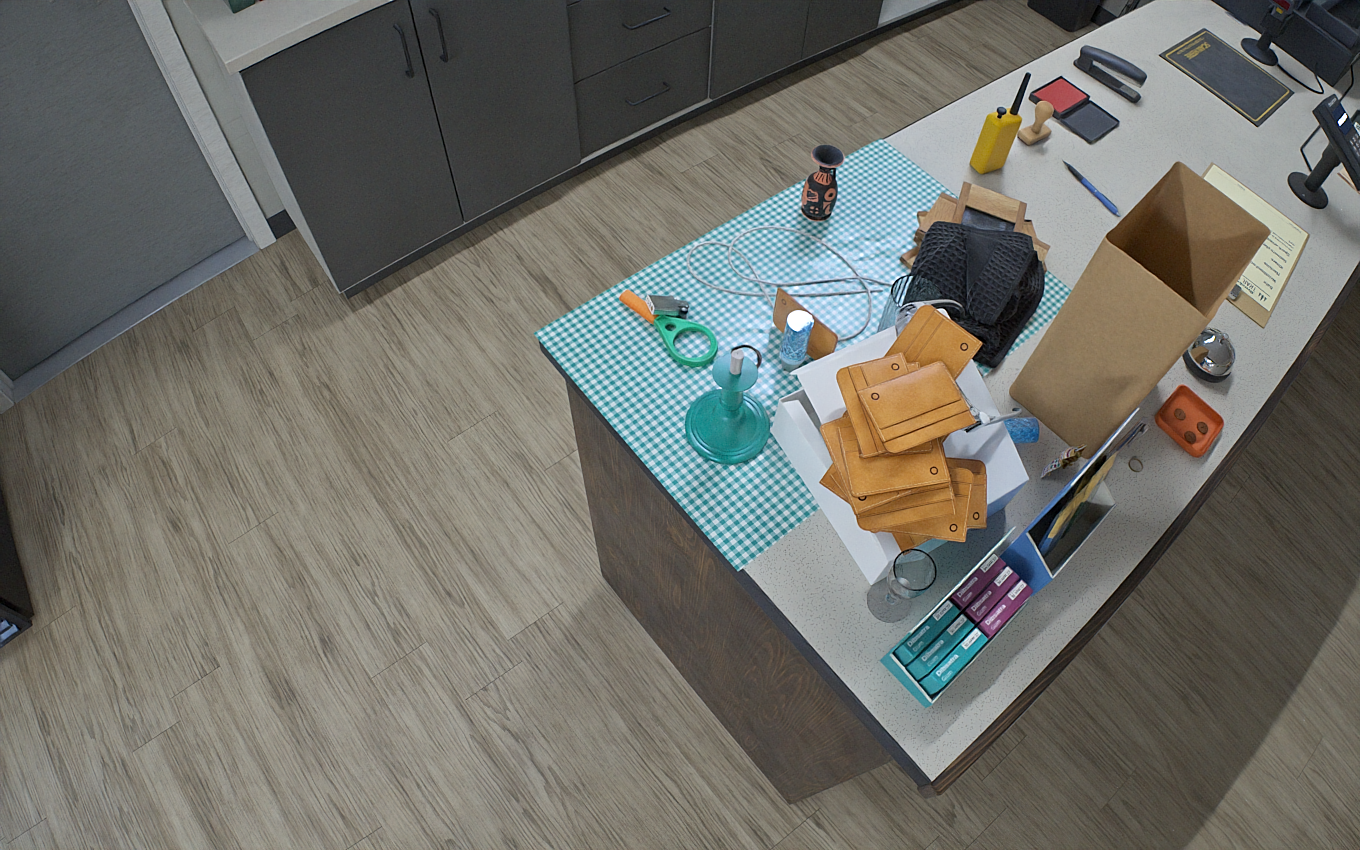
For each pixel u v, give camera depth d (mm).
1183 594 1801
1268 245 1171
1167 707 1656
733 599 1040
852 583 881
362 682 1691
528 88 2017
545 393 2086
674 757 1626
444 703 1674
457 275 2288
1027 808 1555
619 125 2367
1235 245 825
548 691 1695
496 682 1703
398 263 2278
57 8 1493
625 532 1356
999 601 822
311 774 1578
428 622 1768
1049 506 760
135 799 1513
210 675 1678
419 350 2152
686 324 1045
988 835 1529
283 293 2256
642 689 1702
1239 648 1721
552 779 1597
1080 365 881
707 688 1555
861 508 777
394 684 1692
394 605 1786
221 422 2028
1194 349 1022
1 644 1597
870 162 1229
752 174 2514
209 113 1911
